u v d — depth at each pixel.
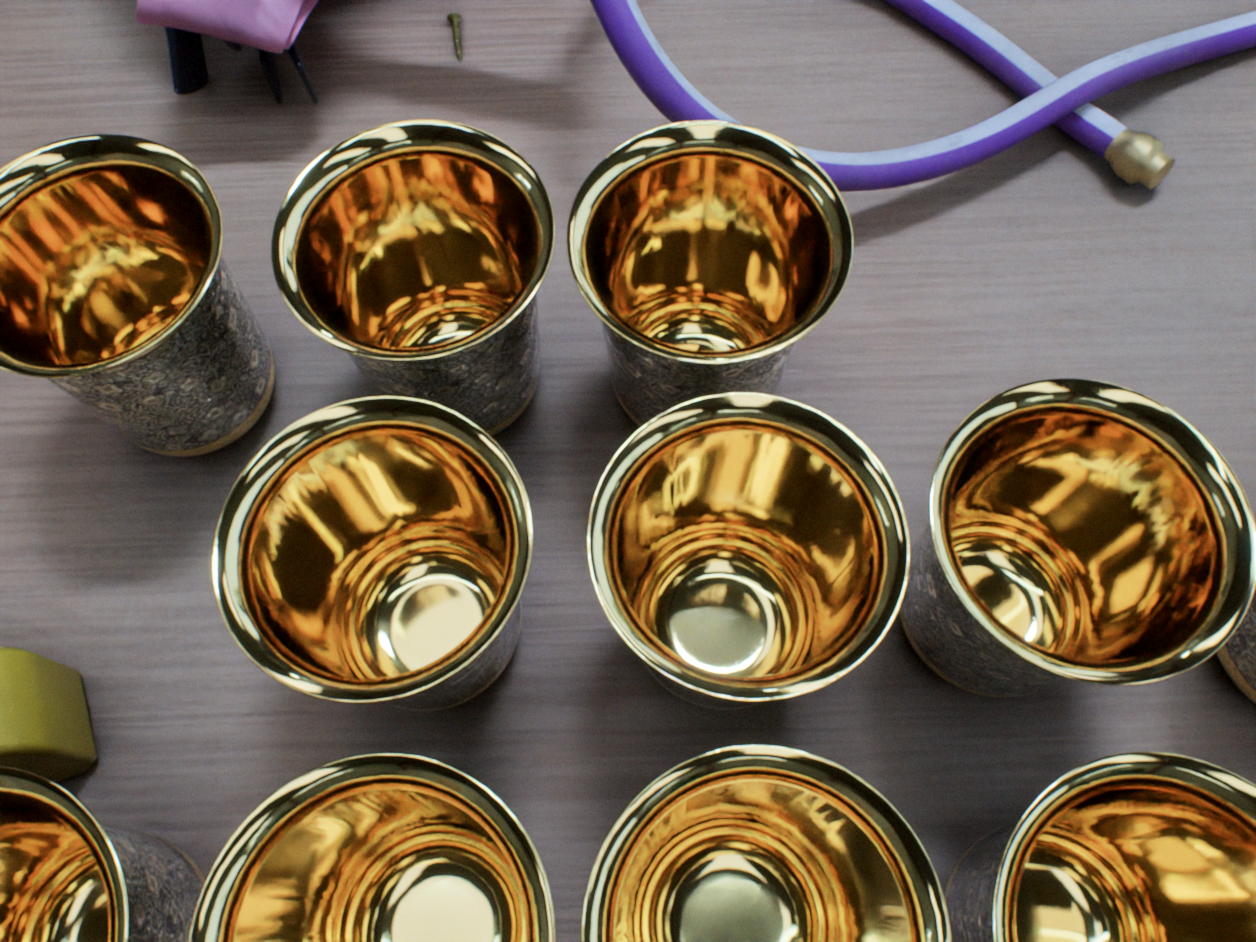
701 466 0.348
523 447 0.436
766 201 0.375
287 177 0.488
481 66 0.511
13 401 0.448
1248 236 0.468
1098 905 0.363
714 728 0.392
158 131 0.500
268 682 0.401
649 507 0.351
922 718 0.392
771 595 0.406
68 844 0.356
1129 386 0.442
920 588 0.355
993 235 0.470
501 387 0.388
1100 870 0.363
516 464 0.433
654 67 0.401
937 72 0.505
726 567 0.411
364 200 0.376
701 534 0.405
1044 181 0.481
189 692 0.400
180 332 0.350
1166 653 0.294
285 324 0.459
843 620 0.332
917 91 0.501
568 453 0.434
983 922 0.301
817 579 0.378
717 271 0.424
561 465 0.432
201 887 0.352
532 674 0.401
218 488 0.431
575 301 0.461
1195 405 0.438
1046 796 0.277
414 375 0.356
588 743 0.391
